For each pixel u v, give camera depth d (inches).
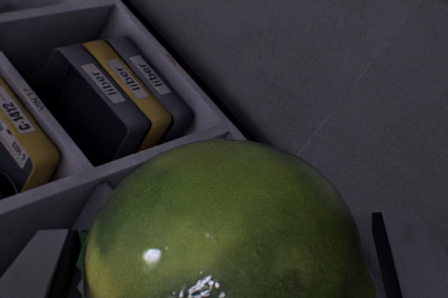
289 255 5.60
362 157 50.43
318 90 51.21
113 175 43.60
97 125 51.89
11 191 47.05
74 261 6.38
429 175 47.95
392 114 48.50
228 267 5.51
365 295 6.09
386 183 49.83
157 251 5.64
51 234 6.51
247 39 53.52
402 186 49.21
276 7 51.61
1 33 48.07
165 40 57.74
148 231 5.73
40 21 49.97
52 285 5.94
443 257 5.79
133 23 53.95
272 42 52.42
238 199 5.71
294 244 5.64
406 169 48.78
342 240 5.94
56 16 50.77
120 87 52.68
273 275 5.54
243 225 5.60
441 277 5.57
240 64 54.33
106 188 43.14
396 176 49.30
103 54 51.55
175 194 5.81
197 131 52.76
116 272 5.81
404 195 49.26
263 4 52.14
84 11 52.55
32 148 42.90
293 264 5.59
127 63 52.17
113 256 5.86
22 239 41.69
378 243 6.10
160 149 46.57
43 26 50.61
